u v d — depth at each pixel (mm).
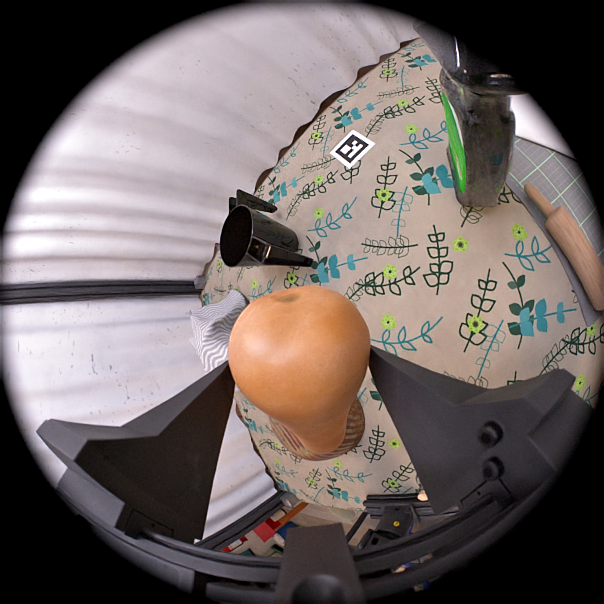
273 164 422
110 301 464
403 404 63
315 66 220
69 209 215
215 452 61
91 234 317
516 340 162
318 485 387
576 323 95
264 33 129
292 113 321
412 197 243
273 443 487
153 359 505
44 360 230
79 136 122
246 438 556
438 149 201
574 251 80
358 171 294
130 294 504
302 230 382
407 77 189
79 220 258
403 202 253
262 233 295
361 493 308
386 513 217
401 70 189
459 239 208
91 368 343
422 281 248
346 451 303
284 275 420
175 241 526
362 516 743
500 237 169
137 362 462
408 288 262
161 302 603
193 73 160
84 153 152
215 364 338
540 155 92
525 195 130
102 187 248
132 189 305
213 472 56
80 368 315
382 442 287
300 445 305
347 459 333
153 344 531
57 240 239
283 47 168
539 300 138
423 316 250
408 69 180
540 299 137
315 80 260
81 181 197
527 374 146
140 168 264
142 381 446
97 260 387
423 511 194
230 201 331
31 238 168
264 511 388
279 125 343
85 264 362
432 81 163
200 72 165
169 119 212
